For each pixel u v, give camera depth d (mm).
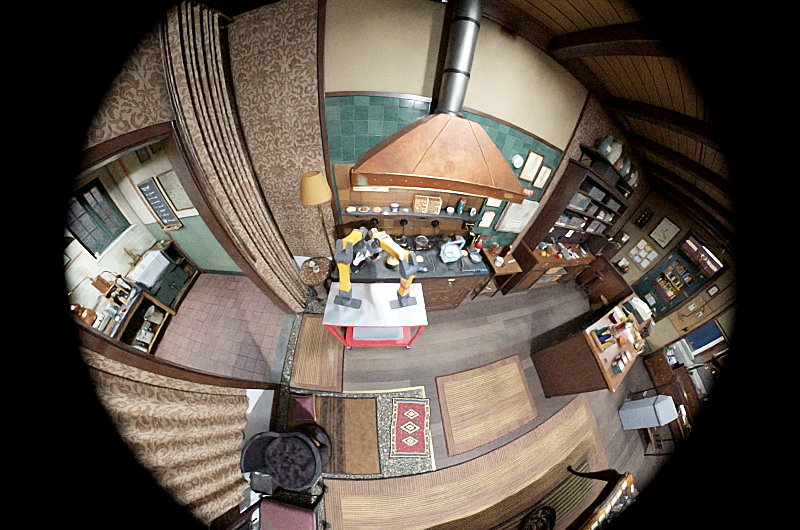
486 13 333
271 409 840
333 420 975
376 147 872
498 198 866
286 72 530
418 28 456
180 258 1299
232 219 727
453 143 703
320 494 394
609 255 2257
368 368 1414
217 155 507
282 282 1361
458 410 1143
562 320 1931
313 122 818
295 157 963
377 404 1164
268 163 939
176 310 1101
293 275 1596
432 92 769
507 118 877
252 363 1143
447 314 1982
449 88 628
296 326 1596
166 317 904
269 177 1021
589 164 1080
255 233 958
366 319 954
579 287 2524
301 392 1103
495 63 591
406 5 341
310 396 1064
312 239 1573
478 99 793
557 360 1153
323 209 1342
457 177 766
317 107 752
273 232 1219
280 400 984
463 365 1506
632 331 819
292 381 1149
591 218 1472
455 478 633
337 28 407
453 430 995
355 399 1162
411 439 931
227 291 1653
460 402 1204
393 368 1446
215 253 1479
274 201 1185
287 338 1465
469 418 1076
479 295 2242
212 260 1561
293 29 342
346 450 789
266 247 1088
